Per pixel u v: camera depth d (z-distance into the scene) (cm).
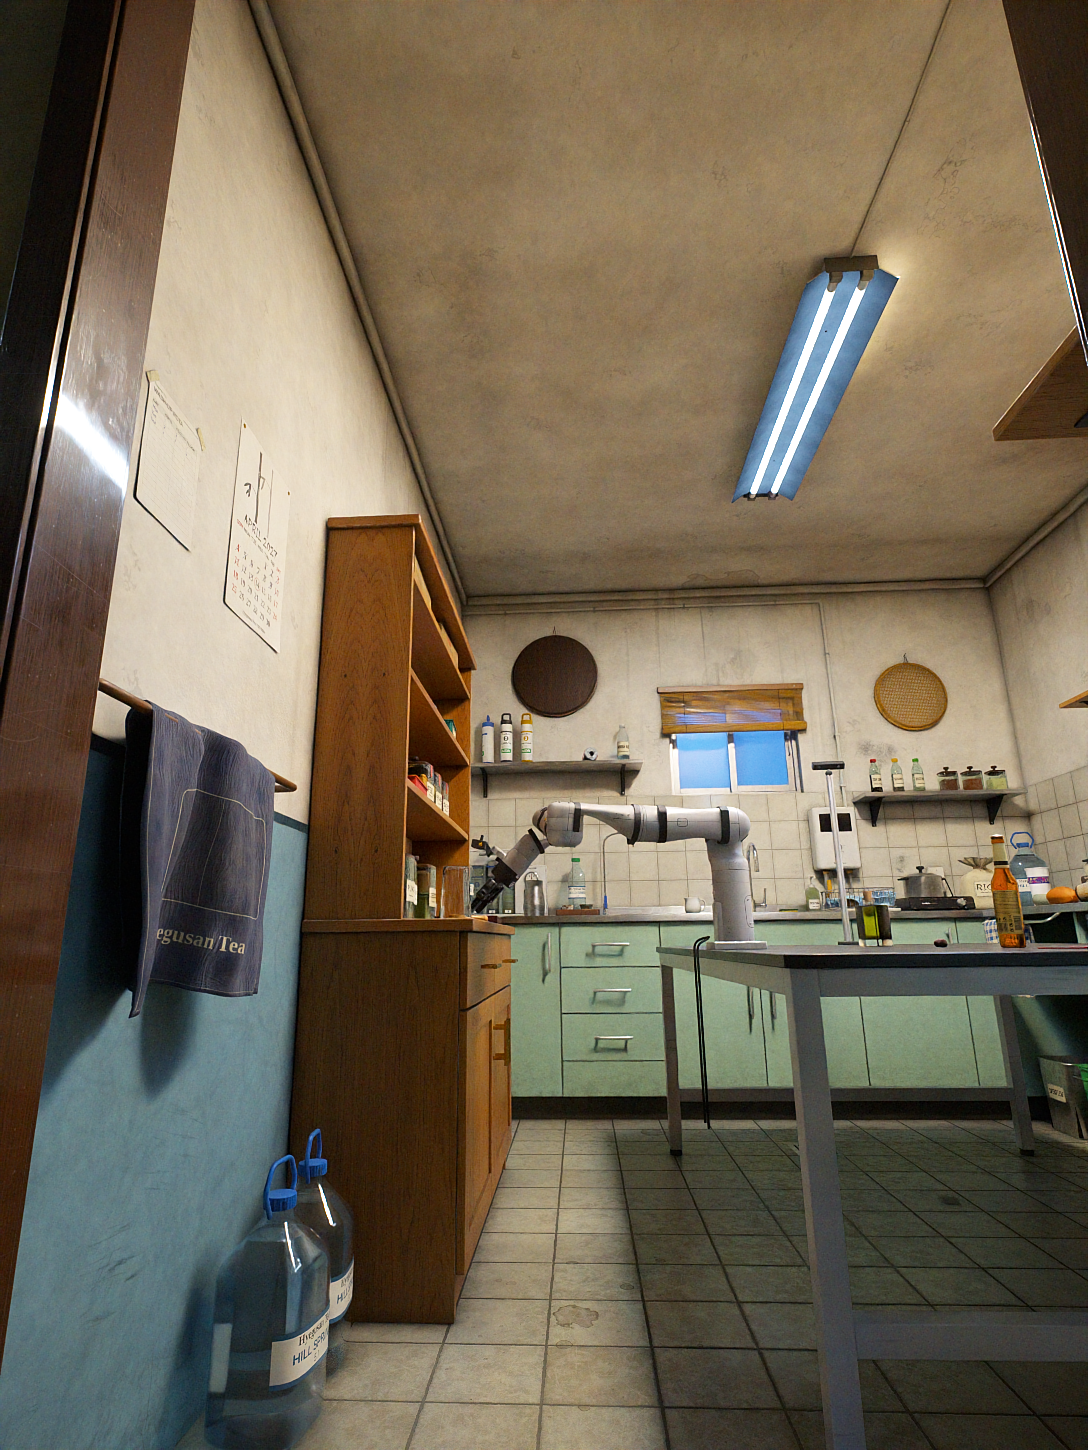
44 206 80.2
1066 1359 108.5
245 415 158.3
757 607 450.2
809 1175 115.9
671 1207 227.5
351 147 200.0
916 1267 184.2
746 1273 182.0
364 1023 175.7
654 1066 339.4
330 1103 171.7
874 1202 229.8
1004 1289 172.2
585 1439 122.0
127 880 110.3
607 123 194.8
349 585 204.6
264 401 168.5
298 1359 122.8
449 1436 123.1
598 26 174.1
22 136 84.6
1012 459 333.9
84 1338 100.3
